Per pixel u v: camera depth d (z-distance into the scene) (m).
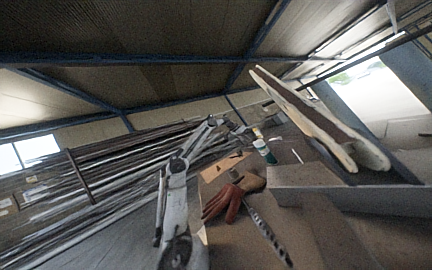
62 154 2.898
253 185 0.367
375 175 0.186
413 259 0.125
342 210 0.200
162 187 0.302
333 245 0.133
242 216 0.278
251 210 0.268
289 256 0.169
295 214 0.229
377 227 0.162
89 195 2.774
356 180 0.191
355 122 0.314
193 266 0.206
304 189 0.225
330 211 0.171
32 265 1.431
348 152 0.196
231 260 0.194
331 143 0.180
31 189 3.011
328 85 0.325
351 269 0.111
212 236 0.256
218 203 0.345
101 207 2.268
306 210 0.188
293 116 0.295
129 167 3.363
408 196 0.154
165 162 3.803
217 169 0.684
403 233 0.146
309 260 0.156
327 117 0.202
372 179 0.181
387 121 0.454
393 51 0.256
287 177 0.275
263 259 0.178
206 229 0.283
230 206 0.308
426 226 0.144
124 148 3.696
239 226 0.254
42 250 1.696
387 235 0.150
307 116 0.226
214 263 0.200
